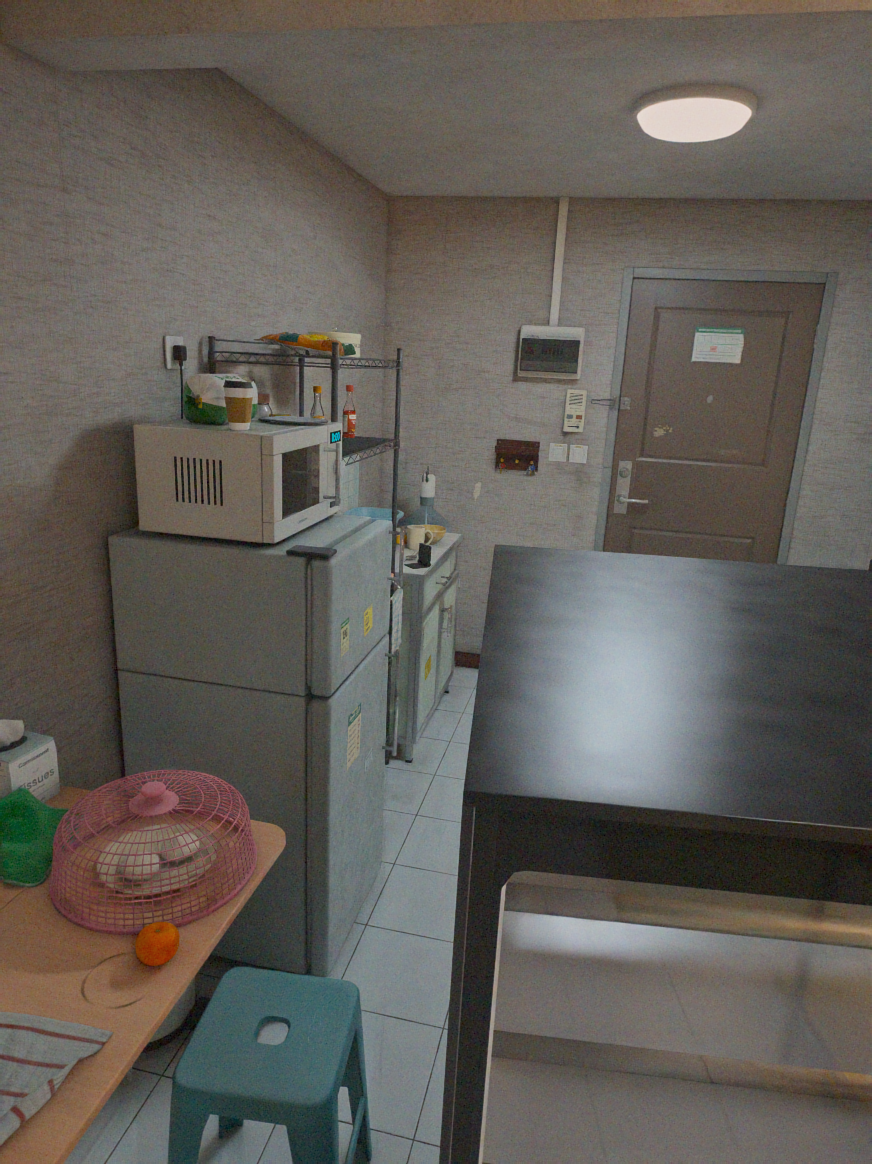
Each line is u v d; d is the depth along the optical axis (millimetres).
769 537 3740
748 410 3612
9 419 1535
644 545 3881
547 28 1251
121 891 1274
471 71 2064
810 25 1192
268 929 2027
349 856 2108
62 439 1689
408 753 3205
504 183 3332
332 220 3055
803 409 3555
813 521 3676
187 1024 1869
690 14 1181
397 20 1270
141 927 1213
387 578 2179
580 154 2816
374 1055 1863
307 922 2008
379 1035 1918
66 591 1755
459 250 3702
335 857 1981
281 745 1868
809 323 3463
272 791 1909
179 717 1911
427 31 1286
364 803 2201
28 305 1551
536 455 3864
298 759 1868
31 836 1416
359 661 2002
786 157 2718
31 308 1560
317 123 2603
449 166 3089
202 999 1943
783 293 3454
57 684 1759
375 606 2093
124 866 1203
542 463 3882
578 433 3805
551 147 2745
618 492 3838
